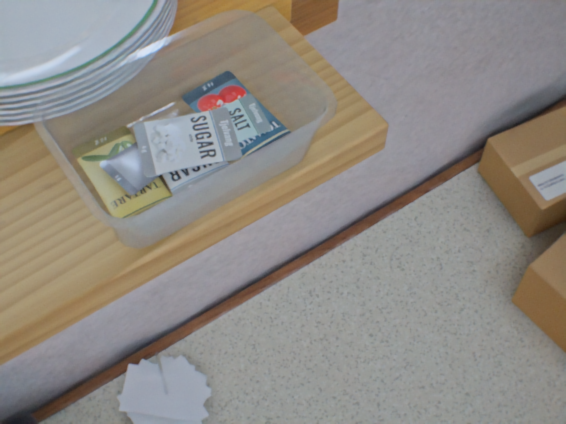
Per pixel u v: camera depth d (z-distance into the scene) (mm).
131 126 628
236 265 1064
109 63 601
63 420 998
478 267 1119
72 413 1003
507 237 1144
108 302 582
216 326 1068
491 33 1021
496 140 1140
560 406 1020
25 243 575
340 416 1010
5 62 605
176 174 594
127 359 1042
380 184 1138
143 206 578
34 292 556
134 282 583
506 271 1117
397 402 1021
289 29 683
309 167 614
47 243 576
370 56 903
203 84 638
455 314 1083
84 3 646
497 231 1149
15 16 638
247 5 696
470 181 1190
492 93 1142
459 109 1117
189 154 592
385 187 1154
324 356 1050
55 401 1010
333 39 842
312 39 822
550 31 1111
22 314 548
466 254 1129
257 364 1043
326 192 1065
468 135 1192
